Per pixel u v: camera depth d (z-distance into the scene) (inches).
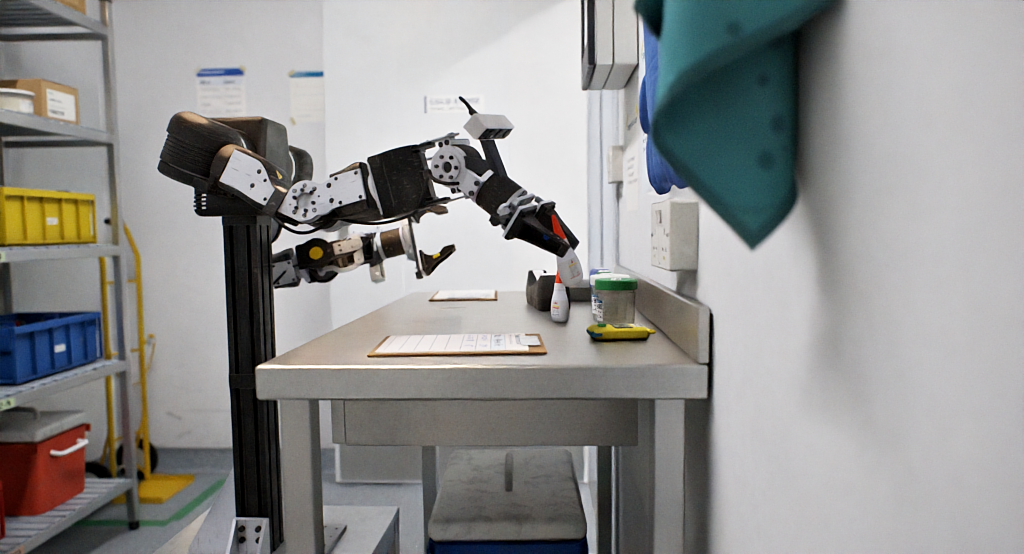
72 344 87.75
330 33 107.94
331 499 107.04
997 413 10.85
